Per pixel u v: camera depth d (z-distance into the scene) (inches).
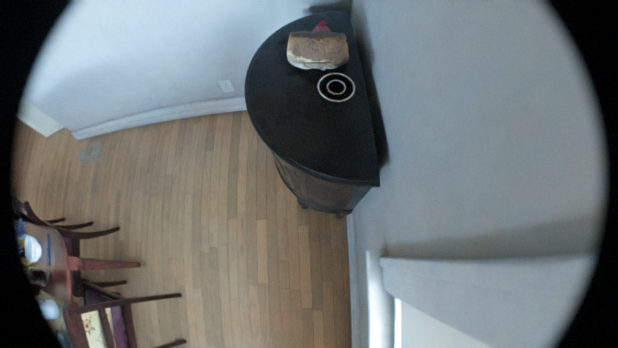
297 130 24.56
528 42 5.12
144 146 59.99
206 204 55.01
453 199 12.23
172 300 48.73
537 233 5.86
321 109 25.15
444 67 11.62
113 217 54.58
